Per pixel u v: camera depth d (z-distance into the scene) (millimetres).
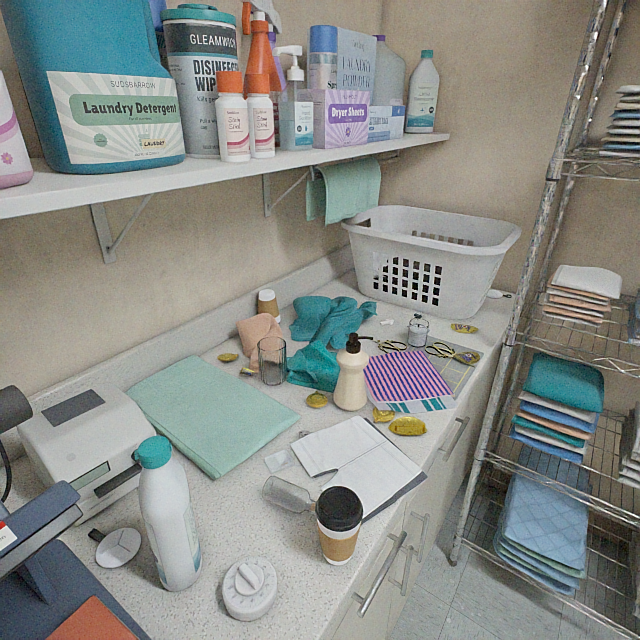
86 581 533
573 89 800
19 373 741
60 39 465
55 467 602
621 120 850
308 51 1027
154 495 489
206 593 558
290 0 1021
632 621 1357
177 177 563
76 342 810
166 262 930
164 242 911
